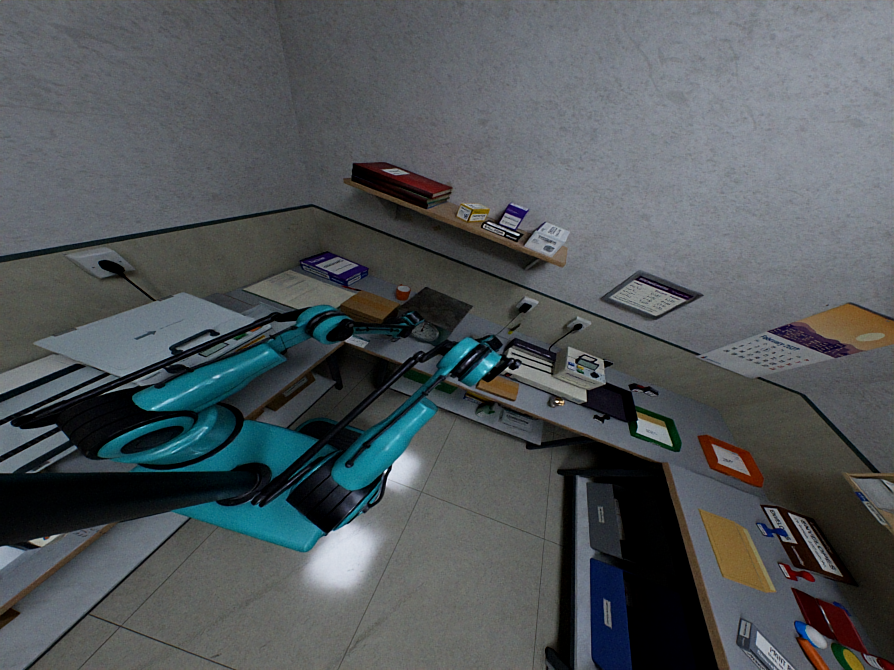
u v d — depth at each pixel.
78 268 0.670
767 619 0.716
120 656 0.783
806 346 1.012
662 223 0.825
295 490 0.337
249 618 0.900
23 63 0.457
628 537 1.303
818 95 0.543
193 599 0.896
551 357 1.263
